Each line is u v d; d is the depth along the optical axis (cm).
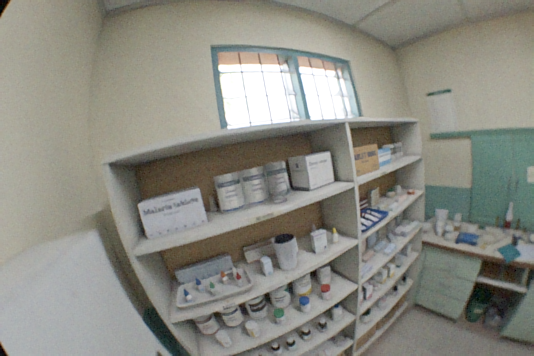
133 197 53.3
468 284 80.8
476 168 102.9
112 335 12.9
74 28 21.0
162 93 64.4
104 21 41.0
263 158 86.3
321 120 66.4
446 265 101.6
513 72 41.1
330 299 79.0
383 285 106.4
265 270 67.1
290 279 64.1
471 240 89.9
